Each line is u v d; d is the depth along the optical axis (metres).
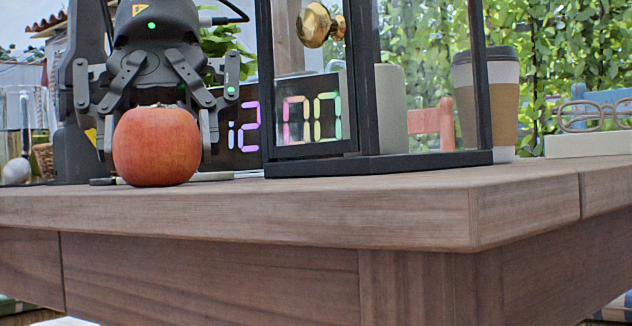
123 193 0.426
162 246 0.486
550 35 1.891
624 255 0.544
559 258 0.443
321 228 0.313
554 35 1.887
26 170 1.109
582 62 1.820
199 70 0.562
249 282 0.425
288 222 0.327
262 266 0.417
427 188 0.275
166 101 0.553
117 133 0.473
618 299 1.094
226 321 0.441
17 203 0.533
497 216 0.273
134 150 0.462
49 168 1.127
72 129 0.962
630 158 0.488
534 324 0.412
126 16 0.566
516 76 0.630
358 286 0.367
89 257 0.558
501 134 0.623
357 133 0.504
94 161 0.966
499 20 1.982
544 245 0.426
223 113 0.539
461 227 0.264
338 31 0.510
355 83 0.506
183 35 0.580
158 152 0.462
